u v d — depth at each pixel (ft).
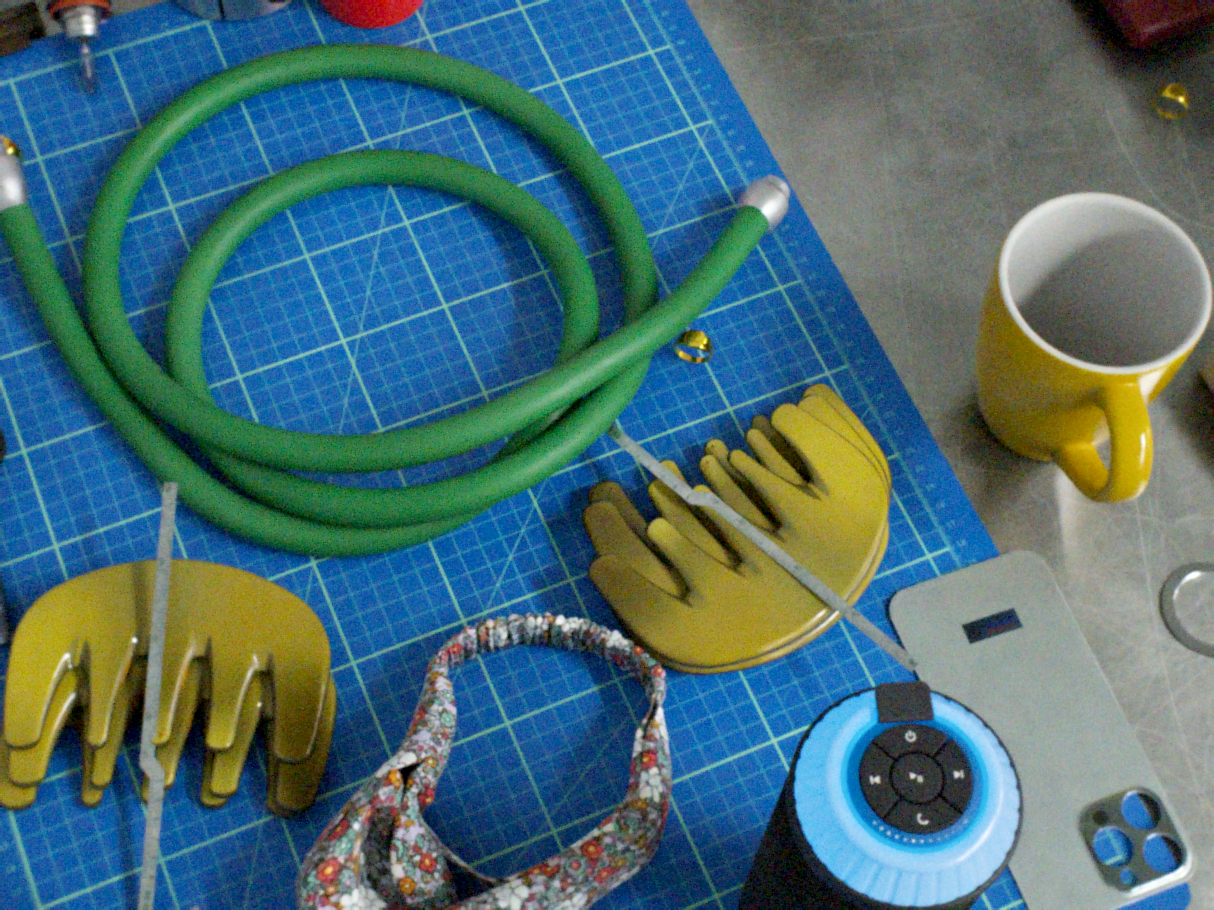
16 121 3.046
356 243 2.970
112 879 2.510
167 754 2.541
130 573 2.618
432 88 3.110
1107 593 2.767
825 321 2.942
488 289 2.943
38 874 2.509
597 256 2.978
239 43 3.134
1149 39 3.163
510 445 2.719
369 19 3.132
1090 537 2.806
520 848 2.552
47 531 2.729
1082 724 2.659
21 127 3.041
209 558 2.721
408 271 2.951
